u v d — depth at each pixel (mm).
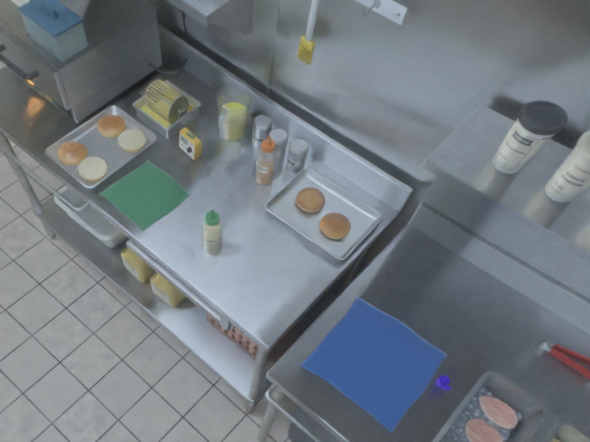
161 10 1940
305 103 1730
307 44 1491
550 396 1441
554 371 1474
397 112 1508
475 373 1466
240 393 2128
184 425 2287
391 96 1487
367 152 1683
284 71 1704
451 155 1223
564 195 1139
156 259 1641
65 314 2530
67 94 1741
